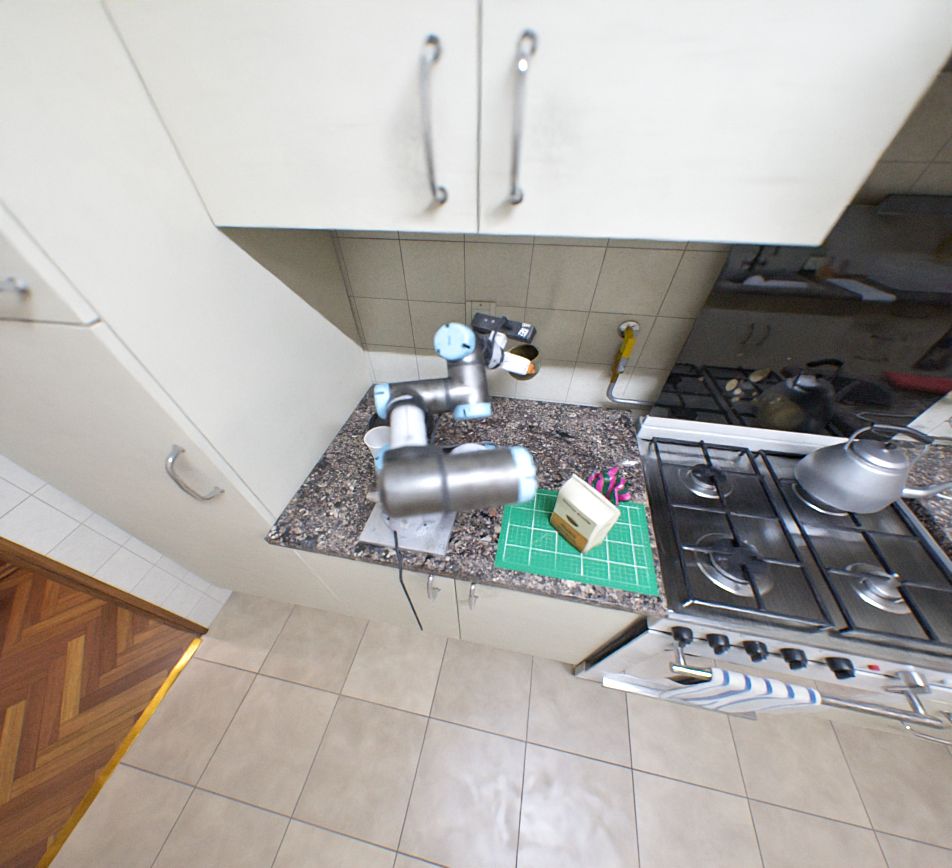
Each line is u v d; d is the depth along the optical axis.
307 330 0.790
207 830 1.045
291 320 0.734
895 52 0.294
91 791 1.109
